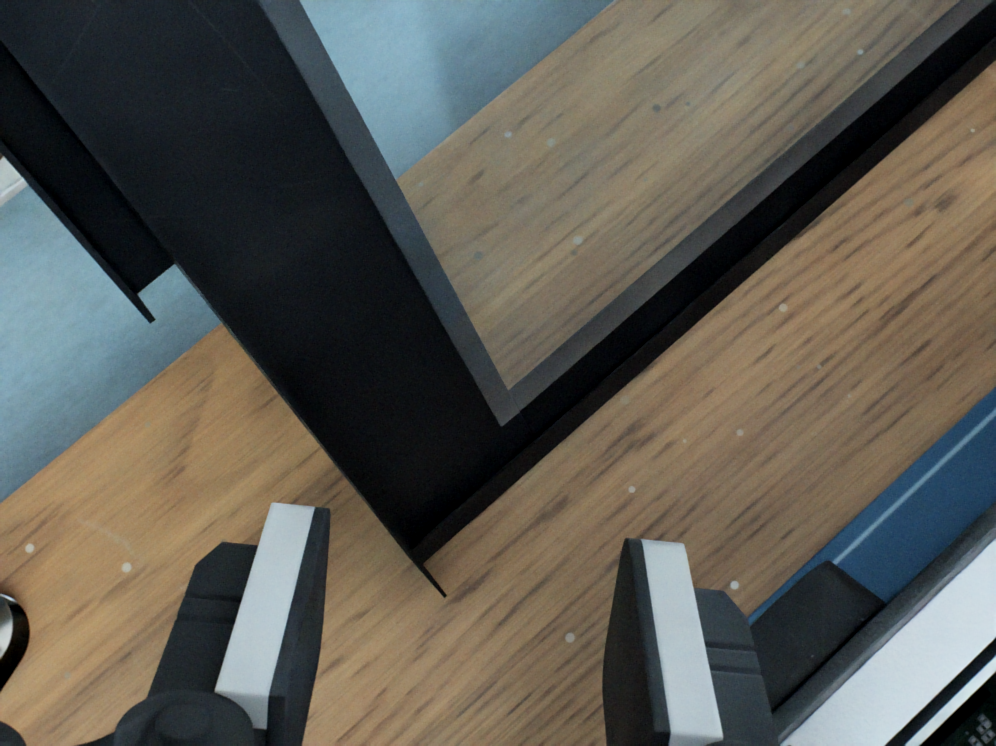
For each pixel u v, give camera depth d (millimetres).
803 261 460
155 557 447
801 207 454
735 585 426
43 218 417
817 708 227
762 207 449
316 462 452
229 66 290
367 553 441
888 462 435
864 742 224
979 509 425
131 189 292
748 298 457
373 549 441
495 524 440
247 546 161
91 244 284
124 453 460
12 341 451
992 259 454
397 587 436
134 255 302
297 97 305
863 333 450
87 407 512
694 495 437
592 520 437
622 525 436
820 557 425
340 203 332
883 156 467
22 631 441
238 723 127
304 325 349
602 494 440
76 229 277
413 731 421
